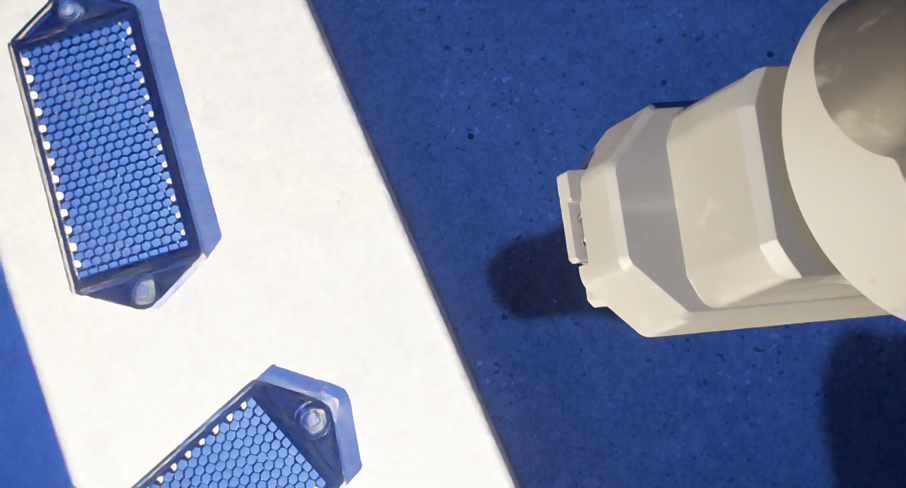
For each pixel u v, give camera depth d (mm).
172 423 875
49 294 888
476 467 862
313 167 888
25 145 900
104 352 882
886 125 469
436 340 872
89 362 882
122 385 880
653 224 589
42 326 886
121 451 875
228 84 897
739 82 566
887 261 525
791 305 599
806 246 558
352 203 884
